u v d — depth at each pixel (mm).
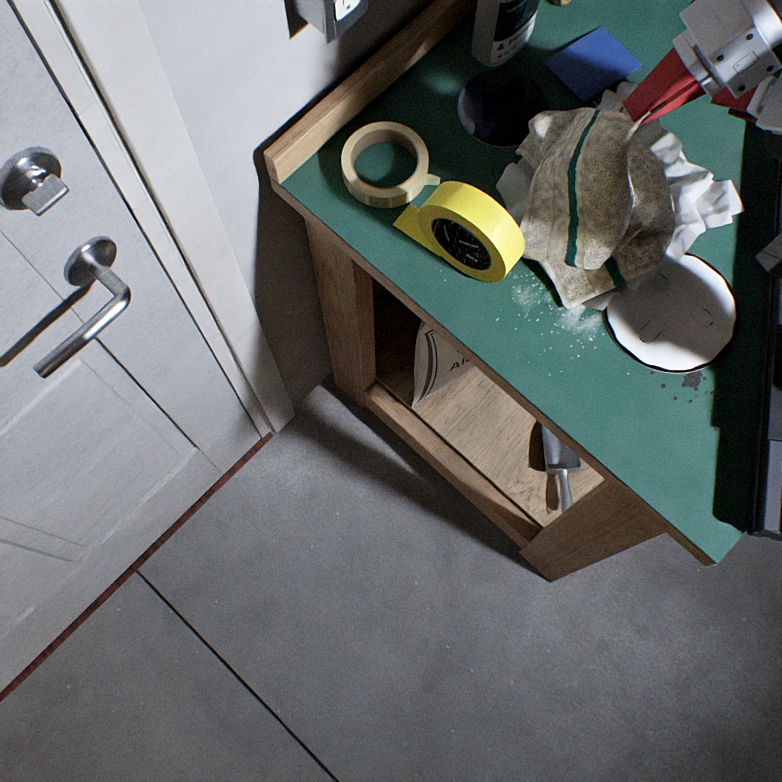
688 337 940
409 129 995
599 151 839
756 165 1004
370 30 983
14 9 608
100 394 1111
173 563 1728
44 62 664
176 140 824
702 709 1639
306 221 1132
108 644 1684
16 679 1662
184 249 982
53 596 1498
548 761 1615
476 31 1006
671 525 887
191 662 1672
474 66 1048
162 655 1677
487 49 1016
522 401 938
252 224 1094
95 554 1512
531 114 1027
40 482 1157
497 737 1628
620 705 1642
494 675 1660
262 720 1640
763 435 883
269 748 1626
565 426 915
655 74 787
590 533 1239
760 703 1641
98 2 633
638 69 1044
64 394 1040
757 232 979
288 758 1621
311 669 1667
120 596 1710
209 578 1719
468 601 1701
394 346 1688
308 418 1813
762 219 984
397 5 990
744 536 1733
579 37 1058
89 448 1199
